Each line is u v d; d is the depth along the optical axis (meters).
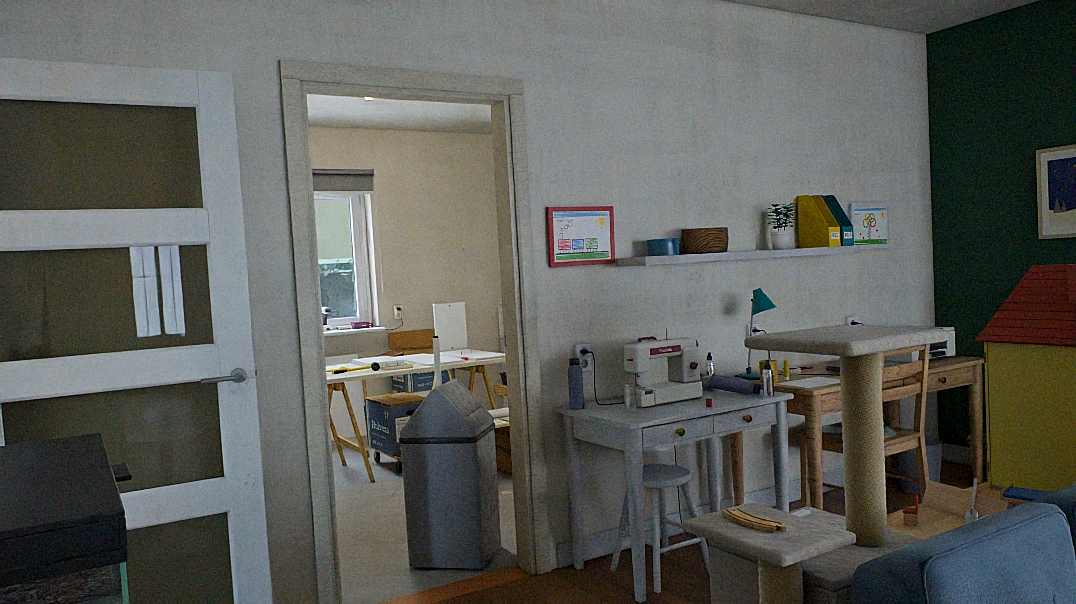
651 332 3.924
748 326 4.232
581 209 3.668
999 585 1.491
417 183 7.341
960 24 4.822
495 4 3.456
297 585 3.057
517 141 3.503
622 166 3.818
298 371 3.047
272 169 2.987
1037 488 2.276
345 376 5.222
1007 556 1.522
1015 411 2.312
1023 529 1.587
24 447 1.340
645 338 3.637
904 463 4.470
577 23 3.674
